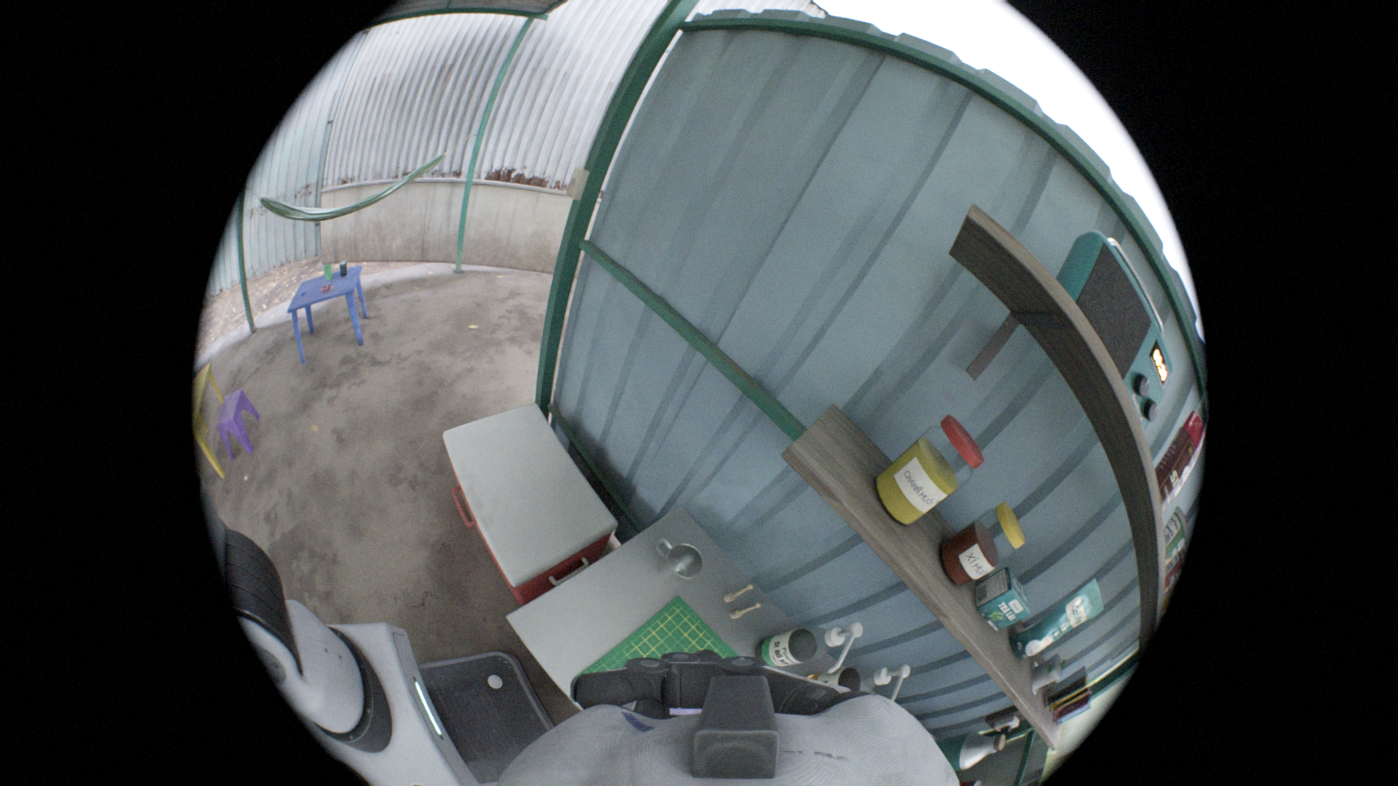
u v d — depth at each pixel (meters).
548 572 0.811
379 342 1.398
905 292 0.433
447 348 1.707
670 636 0.535
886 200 0.410
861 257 0.480
